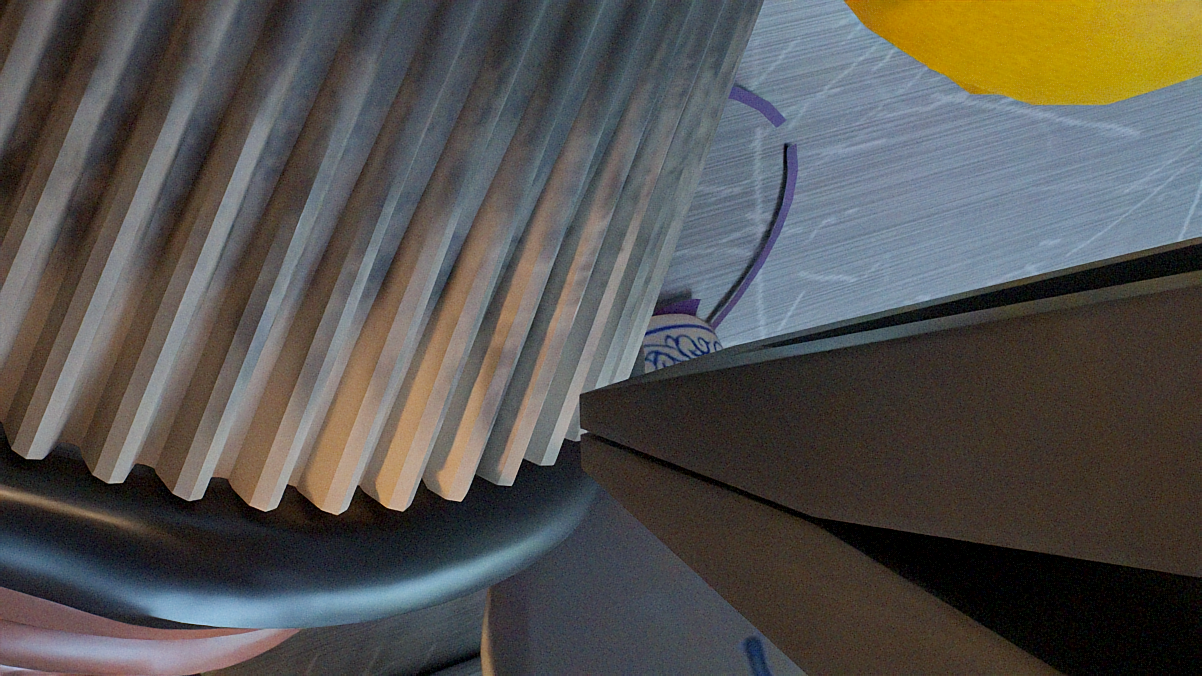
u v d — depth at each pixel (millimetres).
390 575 126
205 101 111
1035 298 108
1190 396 84
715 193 265
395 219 117
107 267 113
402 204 117
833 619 101
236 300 116
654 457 109
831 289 301
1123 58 181
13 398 117
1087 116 303
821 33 251
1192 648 93
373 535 125
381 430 124
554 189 121
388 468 125
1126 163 322
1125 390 86
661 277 140
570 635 254
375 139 114
